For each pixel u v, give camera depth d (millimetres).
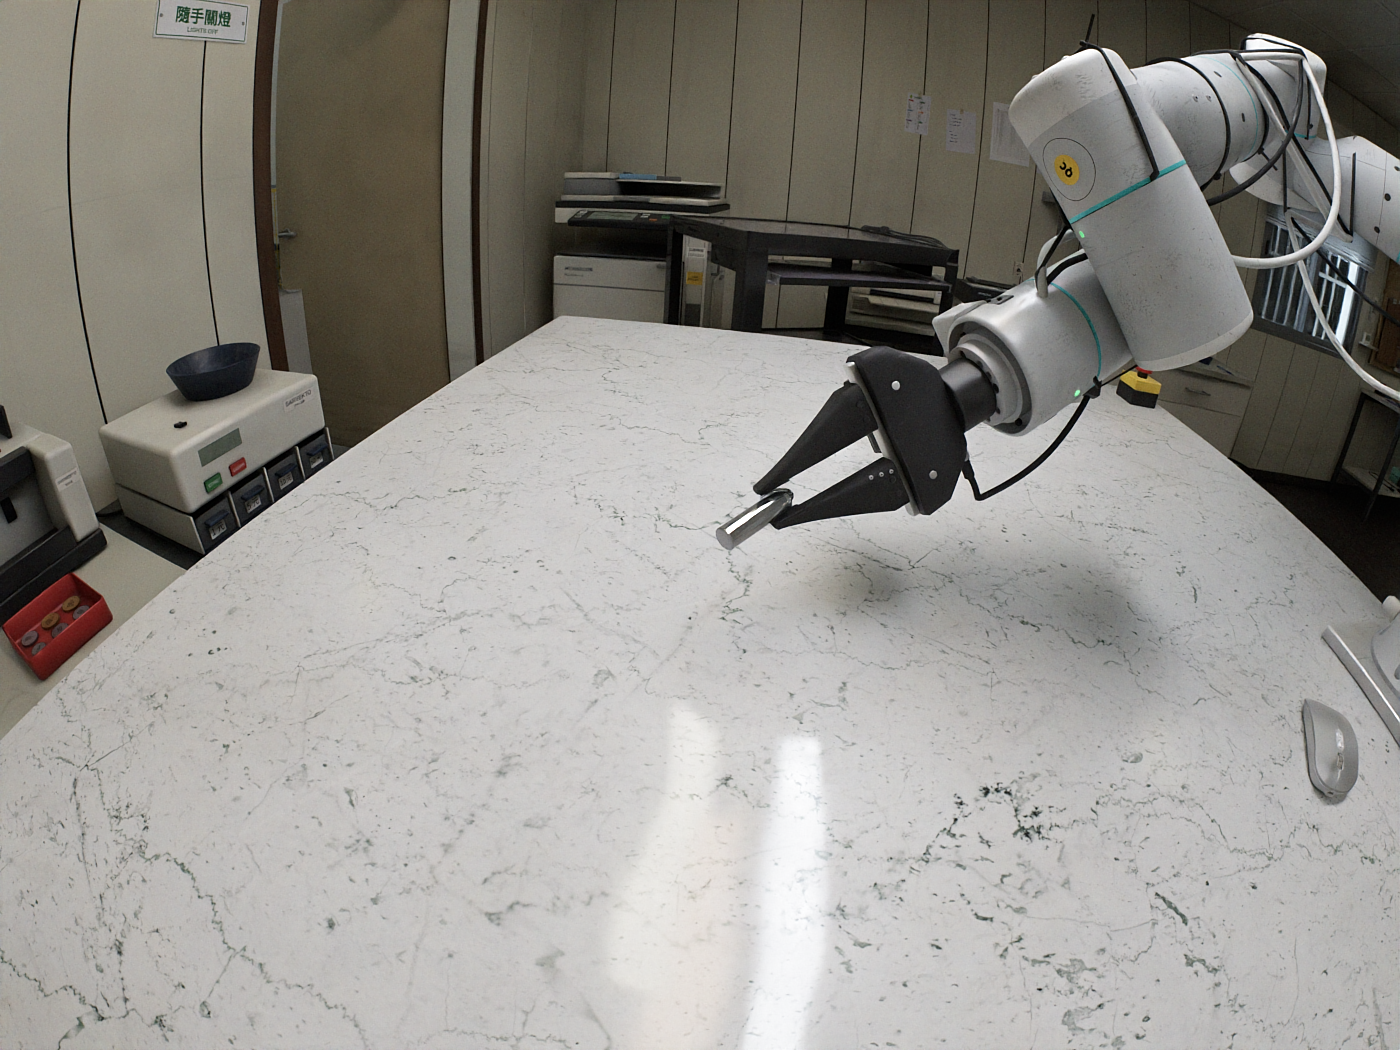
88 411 638
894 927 197
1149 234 269
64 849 131
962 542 513
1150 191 260
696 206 2065
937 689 347
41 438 417
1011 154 2353
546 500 547
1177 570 459
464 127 1731
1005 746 297
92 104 502
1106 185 277
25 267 467
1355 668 268
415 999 148
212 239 864
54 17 351
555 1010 157
